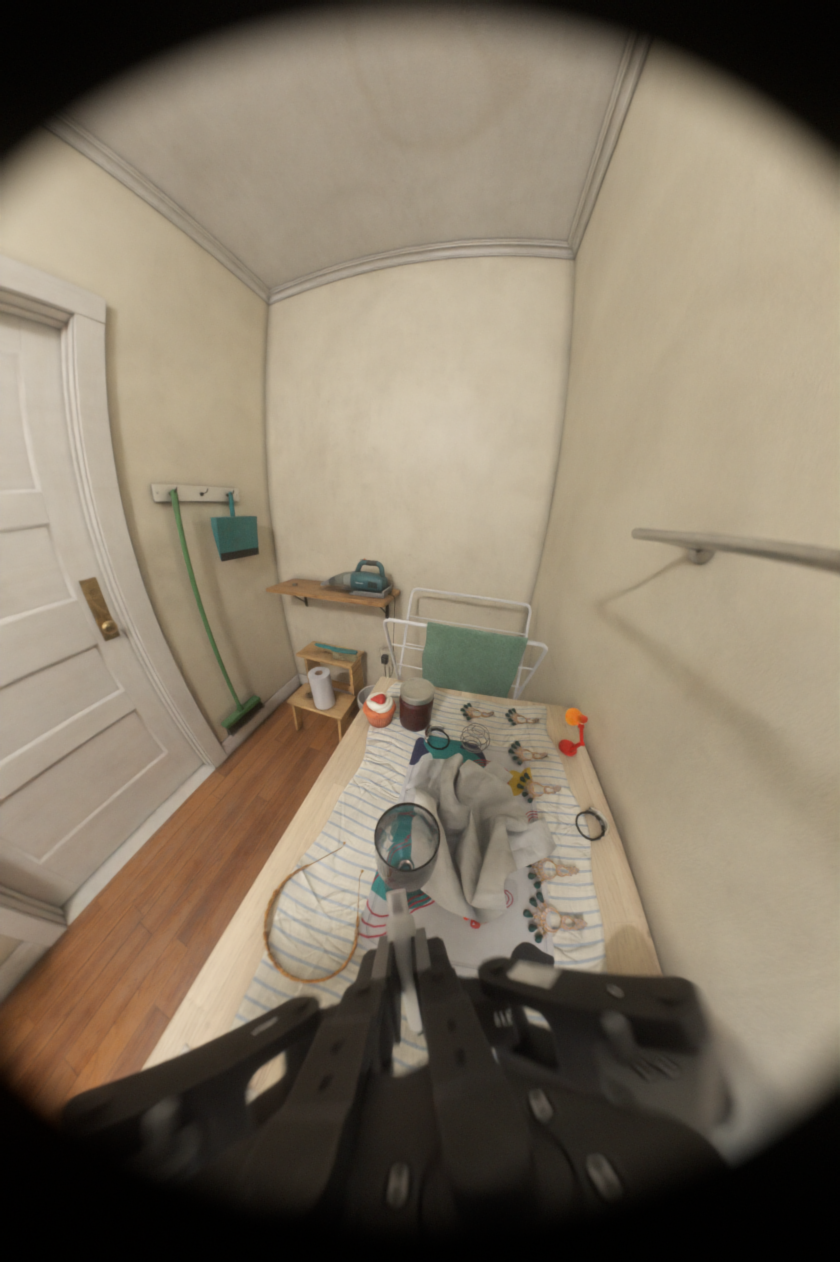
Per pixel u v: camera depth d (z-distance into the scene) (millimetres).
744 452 153
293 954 143
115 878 417
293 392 918
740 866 103
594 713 451
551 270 497
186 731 883
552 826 300
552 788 357
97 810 474
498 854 201
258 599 1265
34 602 345
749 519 160
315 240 450
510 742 466
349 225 408
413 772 392
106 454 418
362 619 1387
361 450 997
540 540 1000
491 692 756
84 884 341
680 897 141
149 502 607
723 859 120
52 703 394
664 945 124
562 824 301
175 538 740
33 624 343
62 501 371
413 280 613
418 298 650
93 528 465
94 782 489
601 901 194
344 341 779
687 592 255
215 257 394
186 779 890
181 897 468
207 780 924
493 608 1185
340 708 1267
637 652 352
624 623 401
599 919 174
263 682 1372
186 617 844
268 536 1253
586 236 338
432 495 1025
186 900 466
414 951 52
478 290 597
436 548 1125
